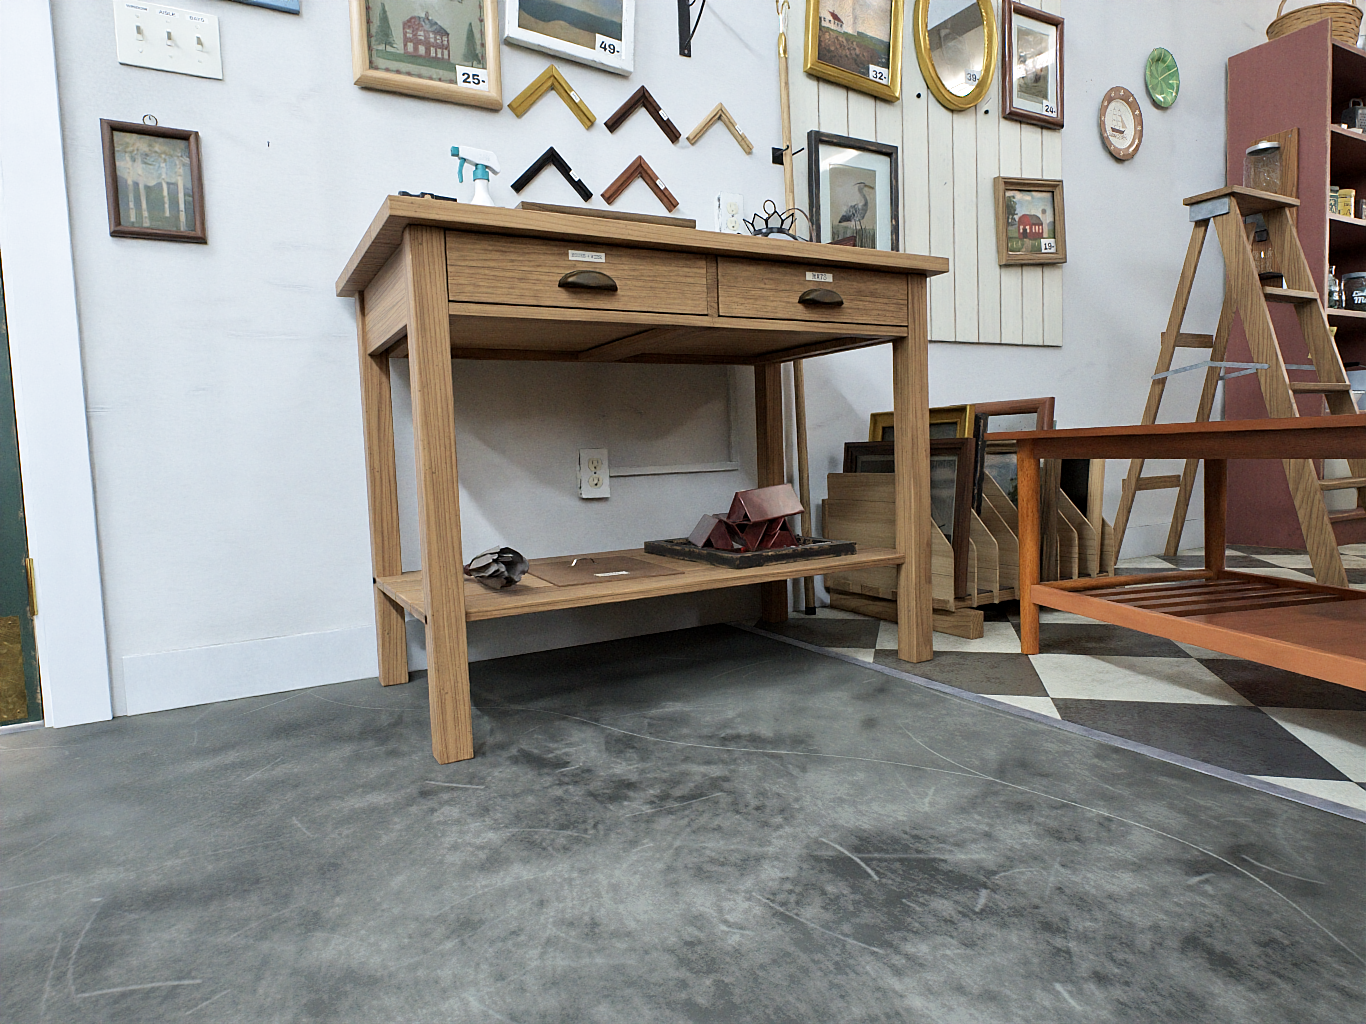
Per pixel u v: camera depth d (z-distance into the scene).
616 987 0.682
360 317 1.569
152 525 1.504
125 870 0.913
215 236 1.533
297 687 1.622
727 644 1.865
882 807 1.000
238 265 1.553
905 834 0.929
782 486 1.704
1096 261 2.788
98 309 1.451
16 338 1.397
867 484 2.062
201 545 1.543
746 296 1.415
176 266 1.505
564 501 1.892
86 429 1.436
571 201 1.869
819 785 1.072
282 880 0.878
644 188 1.956
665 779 1.111
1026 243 2.577
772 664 1.679
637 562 1.653
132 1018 0.666
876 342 1.708
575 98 1.845
